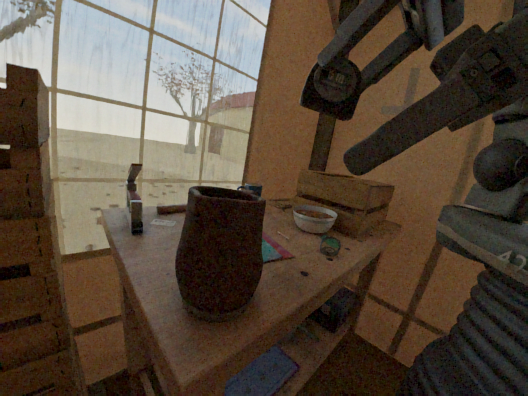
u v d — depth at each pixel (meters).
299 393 0.913
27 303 0.273
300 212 0.750
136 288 0.301
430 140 1.022
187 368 0.202
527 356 0.240
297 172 1.438
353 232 0.720
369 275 1.091
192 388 0.195
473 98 0.116
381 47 1.151
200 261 0.237
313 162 1.468
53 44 0.464
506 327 0.274
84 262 0.663
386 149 0.148
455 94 0.120
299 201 0.866
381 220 0.998
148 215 0.593
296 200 0.876
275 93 1.094
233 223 0.237
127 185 0.537
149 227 0.517
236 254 0.245
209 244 0.235
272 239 0.583
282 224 0.735
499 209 0.347
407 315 1.130
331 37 1.290
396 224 1.046
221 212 0.230
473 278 0.916
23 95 0.220
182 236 0.258
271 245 0.542
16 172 0.238
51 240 0.283
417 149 1.068
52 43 0.462
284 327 0.313
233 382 0.698
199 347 0.229
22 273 0.448
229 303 0.257
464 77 0.116
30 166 0.250
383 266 1.222
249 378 0.723
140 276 0.330
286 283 0.391
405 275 1.138
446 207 0.418
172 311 0.274
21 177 0.243
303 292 0.371
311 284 0.401
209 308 0.254
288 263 0.469
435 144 1.007
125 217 0.547
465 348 0.335
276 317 0.300
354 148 0.159
